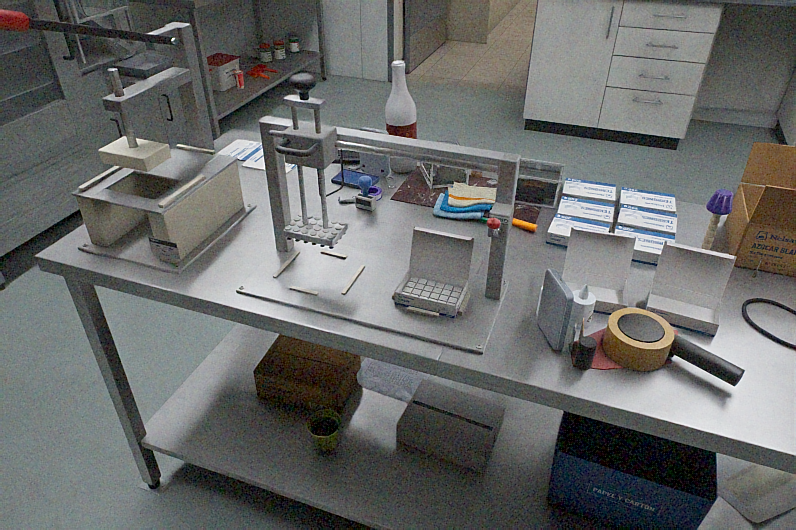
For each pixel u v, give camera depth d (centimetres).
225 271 124.5
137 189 135.0
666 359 102.9
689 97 351.8
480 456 155.0
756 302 116.8
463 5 562.3
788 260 122.0
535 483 156.0
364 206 144.6
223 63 390.4
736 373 95.3
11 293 256.1
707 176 347.8
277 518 171.6
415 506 150.4
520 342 107.1
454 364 102.6
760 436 90.7
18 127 241.0
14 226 252.4
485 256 129.4
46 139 253.8
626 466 159.8
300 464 160.4
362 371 187.3
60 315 244.4
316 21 477.9
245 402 177.9
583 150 376.9
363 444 165.7
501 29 618.1
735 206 134.0
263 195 151.3
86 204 124.6
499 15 602.3
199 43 333.0
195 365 221.3
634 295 118.4
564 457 137.8
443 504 150.9
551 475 144.8
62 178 269.7
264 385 175.5
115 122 302.4
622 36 346.8
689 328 109.6
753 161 132.2
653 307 110.7
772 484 156.2
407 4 466.5
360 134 107.8
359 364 183.9
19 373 218.0
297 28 486.9
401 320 110.7
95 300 140.1
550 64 368.8
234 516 172.1
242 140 177.8
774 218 118.0
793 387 98.8
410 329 108.7
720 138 392.0
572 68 365.6
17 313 245.4
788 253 121.3
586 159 366.3
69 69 257.4
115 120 298.0
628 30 344.1
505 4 618.6
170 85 125.3
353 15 464.6
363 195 143.5
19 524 170.5
